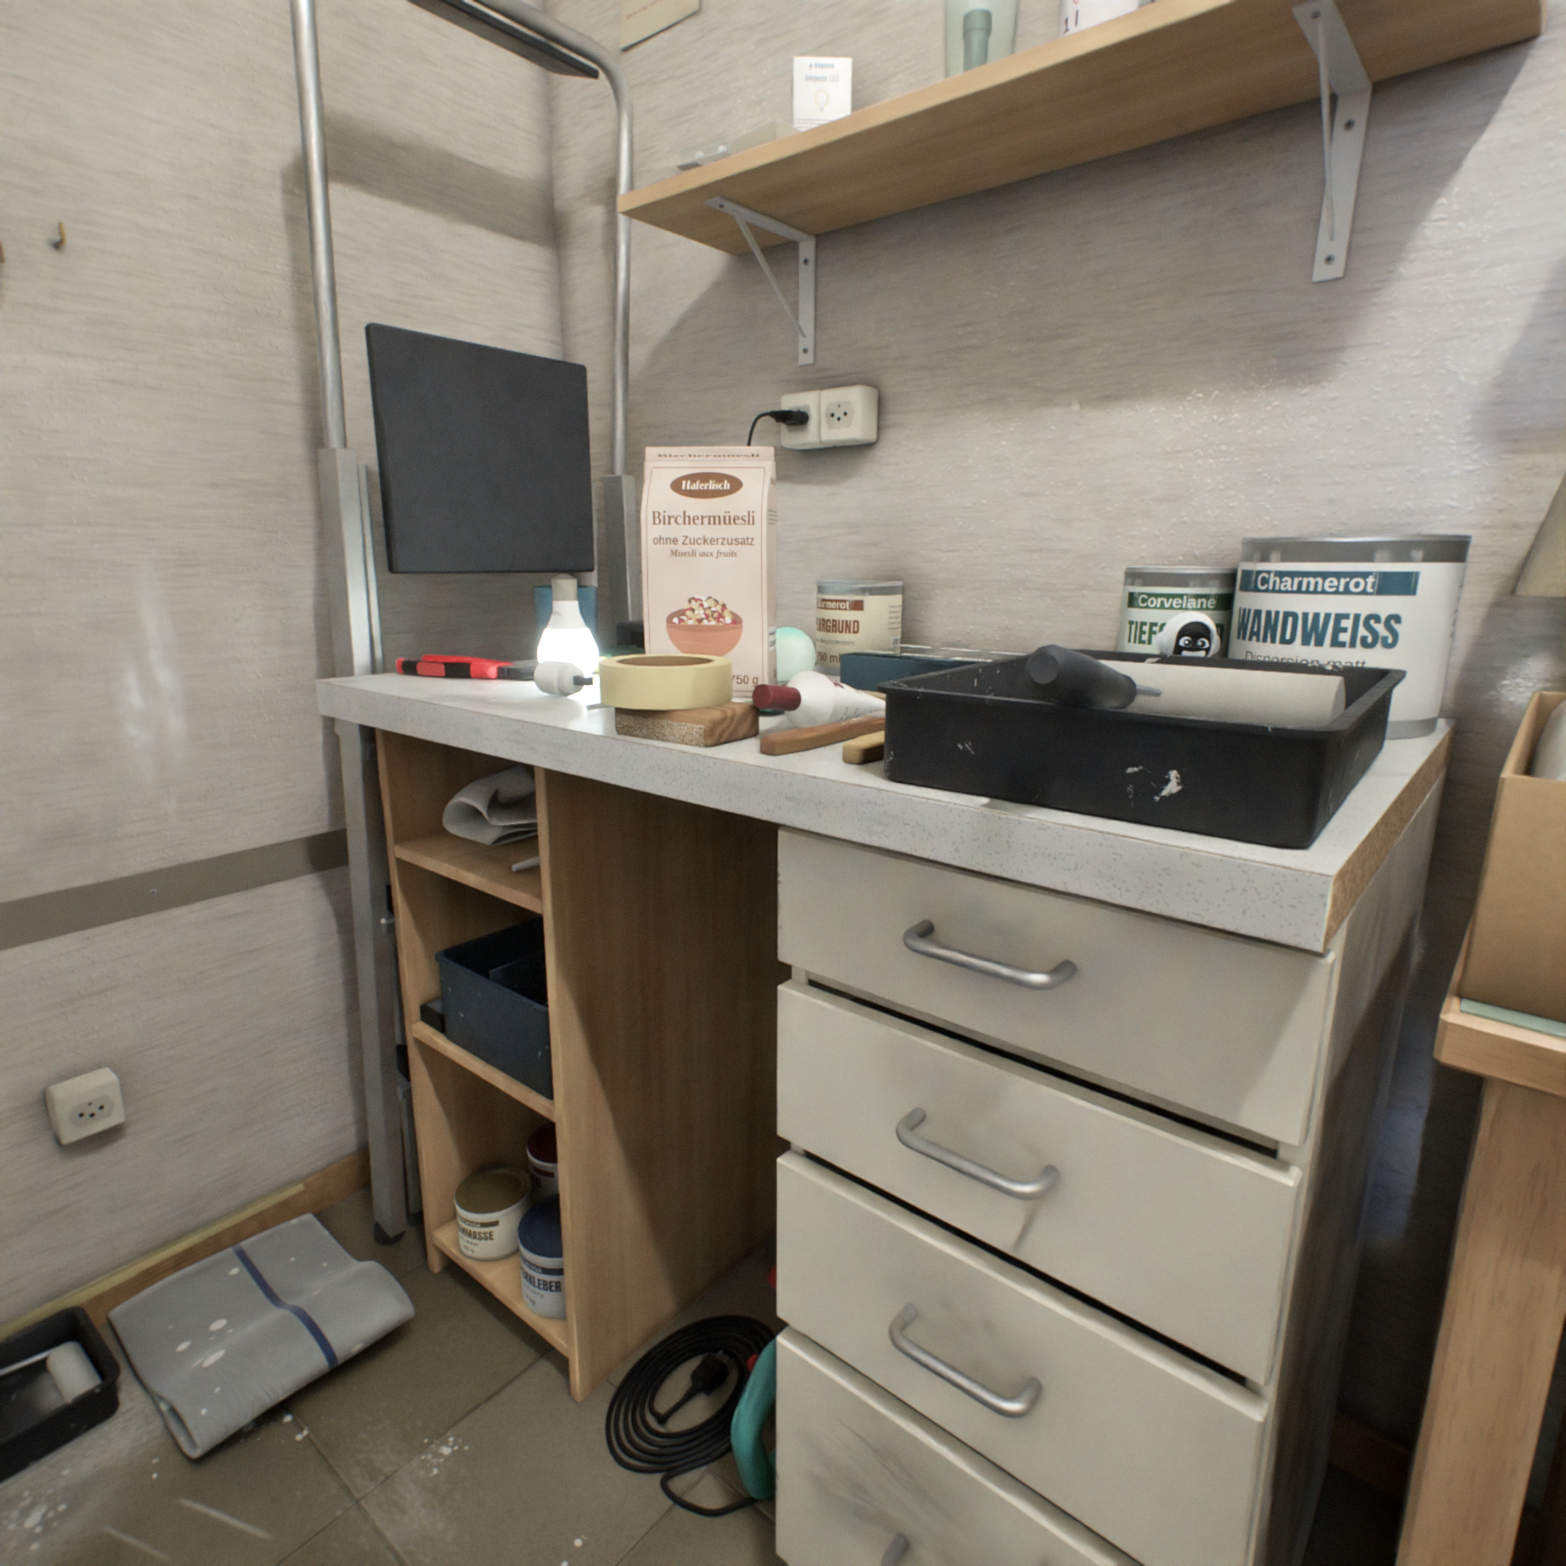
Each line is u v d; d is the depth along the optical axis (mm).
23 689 1018
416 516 1102
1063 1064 586
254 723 1201
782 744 648
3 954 1042
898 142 882
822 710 731
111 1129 1151
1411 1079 895
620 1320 1093
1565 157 717
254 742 1204
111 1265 1176
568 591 969
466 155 1300
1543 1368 423
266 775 1222
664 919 1043
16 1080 1070
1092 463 977
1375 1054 711
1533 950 389
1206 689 684
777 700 696
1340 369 828
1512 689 793
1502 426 766
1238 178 851
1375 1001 647
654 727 699
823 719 735
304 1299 1127
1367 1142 779
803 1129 718
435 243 1285
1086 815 505
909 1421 710
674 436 1345
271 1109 1298
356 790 1099
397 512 1083
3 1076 1060
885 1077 655
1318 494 855
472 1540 918
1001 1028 586
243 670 1181
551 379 1211
